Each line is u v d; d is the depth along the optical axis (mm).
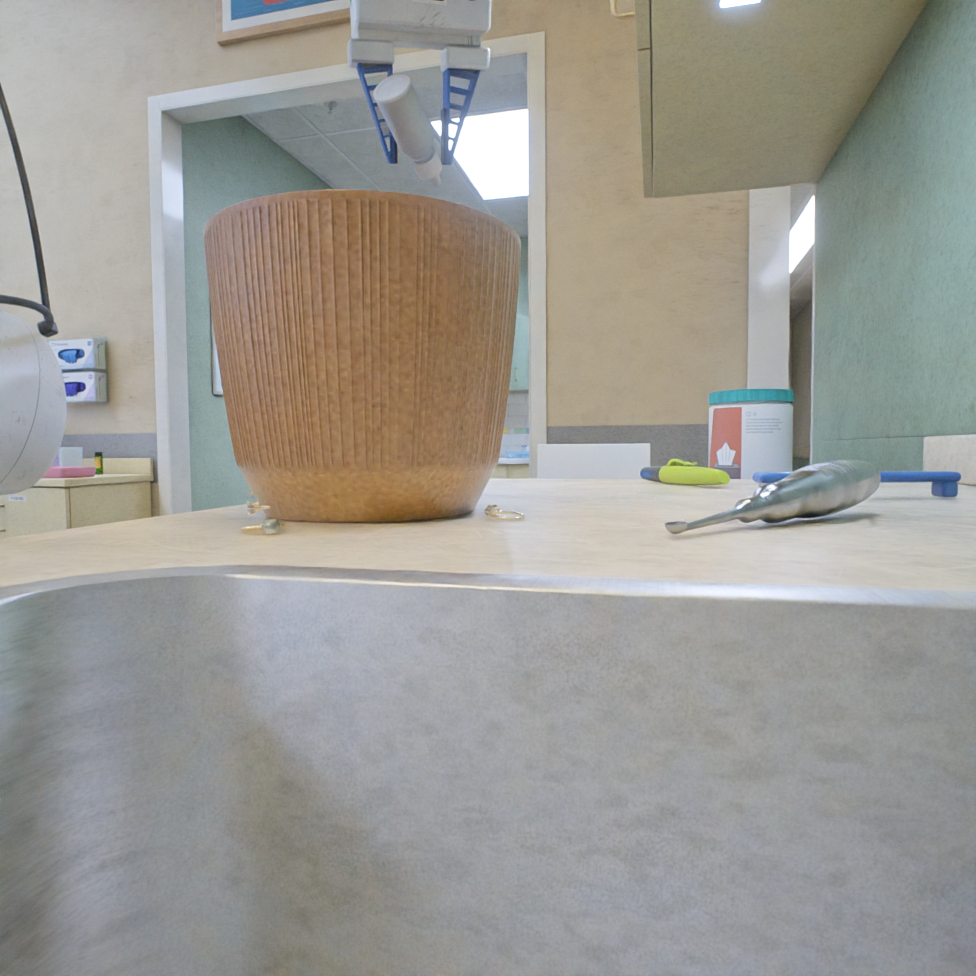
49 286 3053
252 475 375
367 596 197
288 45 2697
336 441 344
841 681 166
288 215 328
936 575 205
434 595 192
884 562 229
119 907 193
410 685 194
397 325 337
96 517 2664
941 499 492
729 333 2349
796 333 8506
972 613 159
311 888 200
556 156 2461
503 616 187
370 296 331
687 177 1298
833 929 165
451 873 190
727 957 171
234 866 205
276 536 313
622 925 178
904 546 265
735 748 172
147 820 199
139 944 196
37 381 534
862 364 1030
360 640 198
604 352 2458
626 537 299
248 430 363
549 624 184
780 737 169
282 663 204
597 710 180
